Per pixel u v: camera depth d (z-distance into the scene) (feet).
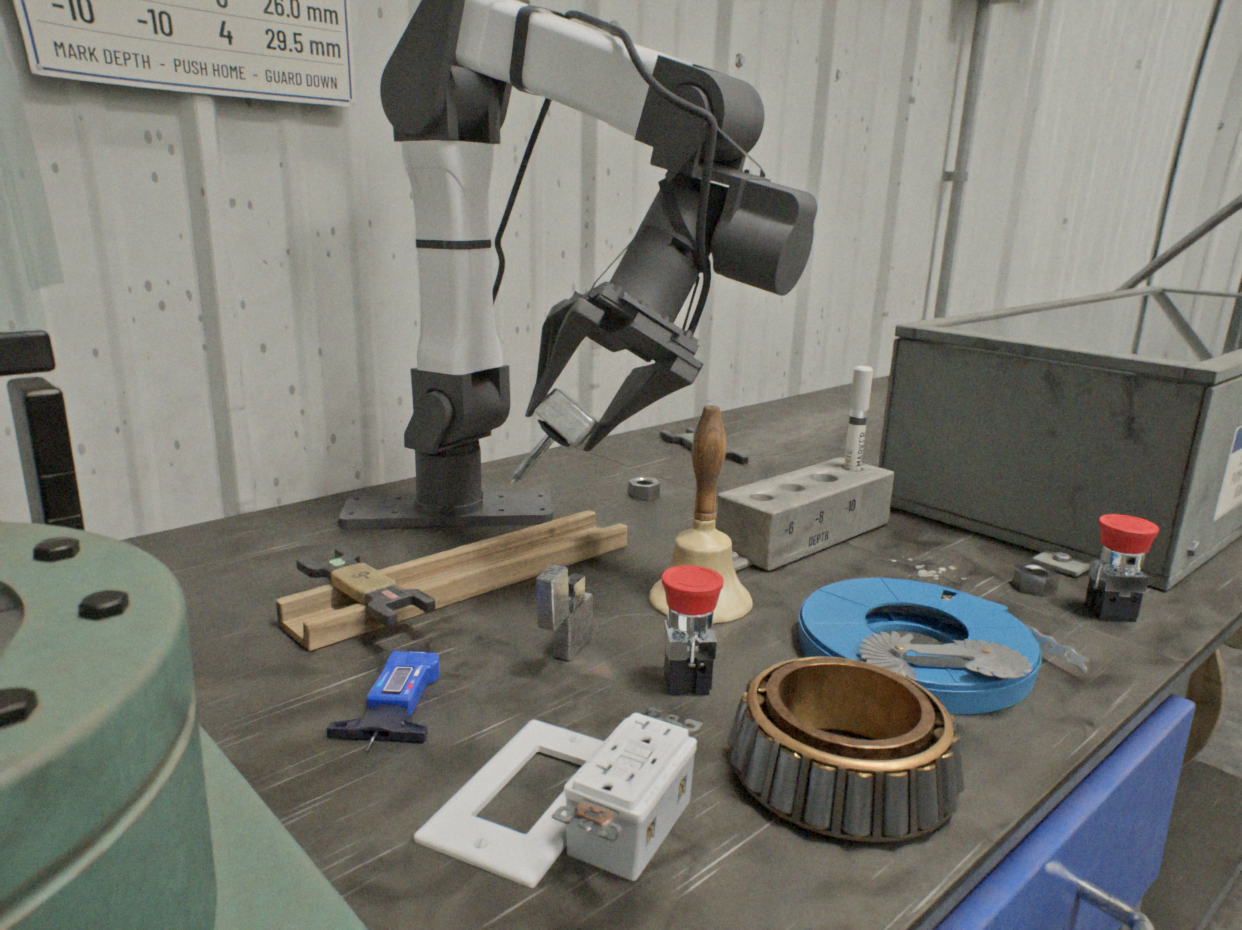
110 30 2.413
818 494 2.667
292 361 3.017
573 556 2.570
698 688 1.938
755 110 2.140
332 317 3.074
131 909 0.909
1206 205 7.920
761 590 2.454
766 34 4.147
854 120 4.759
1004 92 5.726
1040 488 2.735
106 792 0.855
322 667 2.013
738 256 2.090
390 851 1.479
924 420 2.971
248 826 1.402
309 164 2.903
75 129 2.469
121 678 0.895
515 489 3.187
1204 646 2.255
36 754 0.784
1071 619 2.358
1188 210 7.955
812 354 5.019
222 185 2.708
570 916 1.361
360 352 3.165
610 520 2.922
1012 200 6.108
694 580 1.893
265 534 2.731
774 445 3.835
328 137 2.924
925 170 5.335
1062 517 2.704
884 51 4.773
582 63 2.203
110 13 2.406
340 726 1.778
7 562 1.145
